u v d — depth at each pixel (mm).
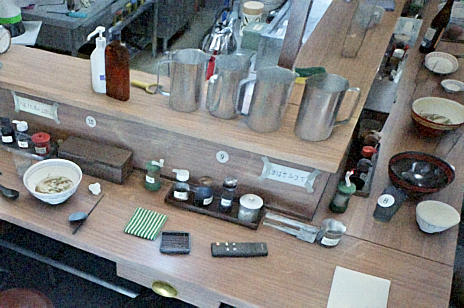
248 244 1424
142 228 1503
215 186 1596
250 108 1411
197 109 1531
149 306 1653
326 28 1885
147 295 1686
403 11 2472
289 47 1347
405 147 1738
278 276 1363
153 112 1530
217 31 2189
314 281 1346
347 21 1920
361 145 1693
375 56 1717
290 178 1428
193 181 1627
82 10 2752
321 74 1333
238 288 1341
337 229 1379
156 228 1498
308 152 1358
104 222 1541
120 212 1569
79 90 1642
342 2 2047
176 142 1544
